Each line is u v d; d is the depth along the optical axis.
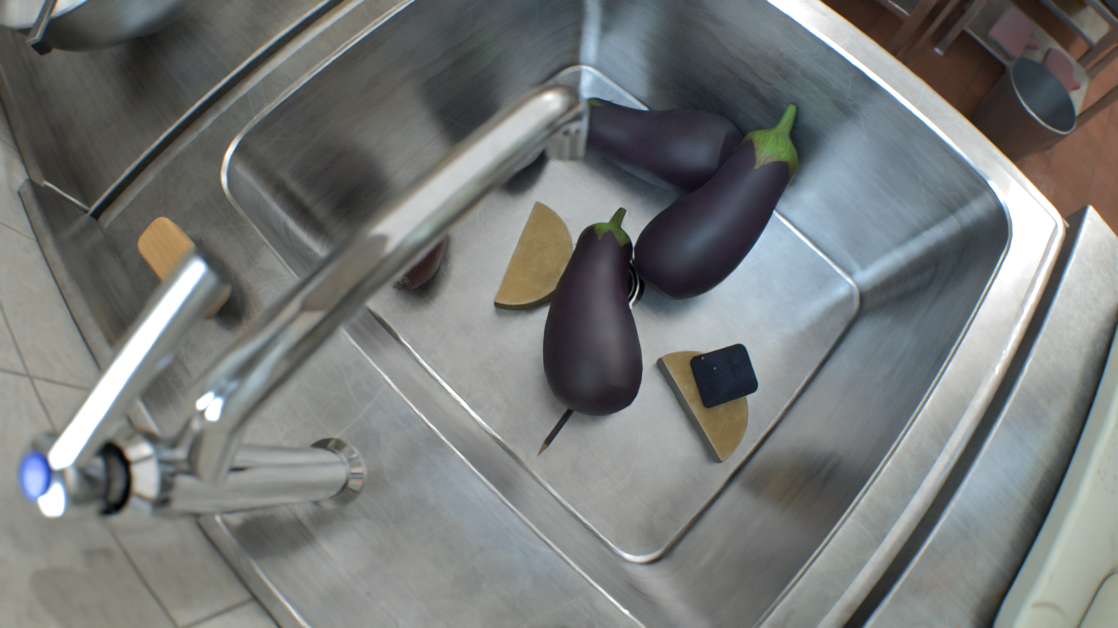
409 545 0.328
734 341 0.640
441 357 0.636
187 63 0.434
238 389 0.165
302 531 0.318
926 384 0.363
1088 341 0.358
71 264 0.296
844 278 0.661
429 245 0.193
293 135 0.461
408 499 0.336
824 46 0.445
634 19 0.607
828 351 0.635
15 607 0.114
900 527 0.325
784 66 0.500
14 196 0.298
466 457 0.354
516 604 0.318
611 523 0.585
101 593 0.154
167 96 0.424
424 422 0.350
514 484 0.429
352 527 0.330
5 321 0.210
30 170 0.340
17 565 0.126
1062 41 1.611
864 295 0.642
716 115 0.597
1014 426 0.341
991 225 0.417
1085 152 1.456
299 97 0.435
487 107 0.678
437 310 0.652
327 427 0.348
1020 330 0.361
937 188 0.456
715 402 0.569
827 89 0.480
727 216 0.536
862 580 0.316
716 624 0.351
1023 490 0.327
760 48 0.505
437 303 0.654
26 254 0.270
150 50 0.442
